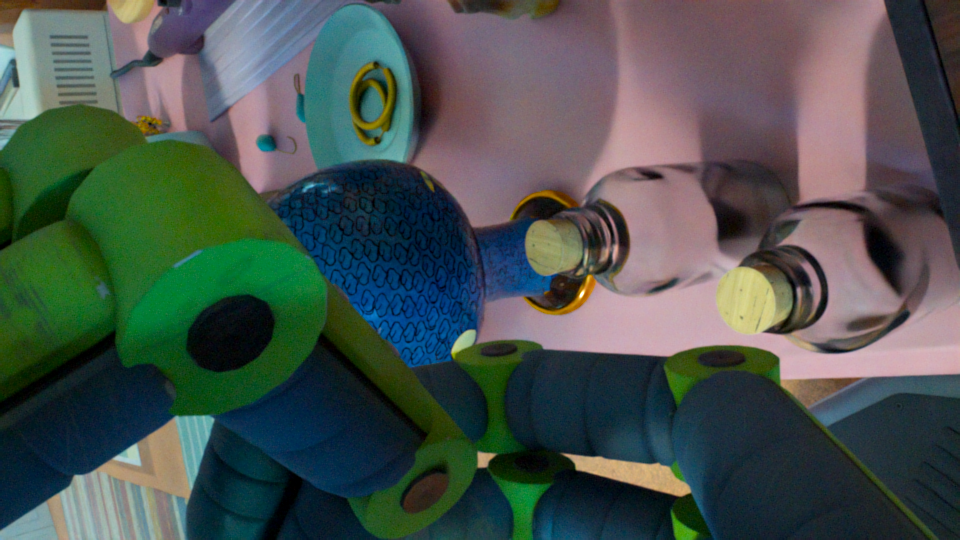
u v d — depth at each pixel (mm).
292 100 531
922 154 242
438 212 279
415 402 83
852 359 271
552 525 123
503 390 128
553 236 223
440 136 419
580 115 345
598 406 118
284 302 62
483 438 131
